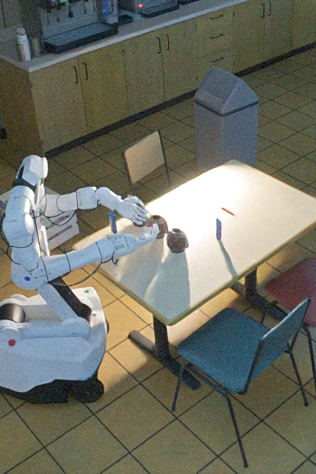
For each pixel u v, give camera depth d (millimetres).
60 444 3028
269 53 6468
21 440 3054
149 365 3417
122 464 2922
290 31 6533
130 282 2858
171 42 5511
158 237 3106
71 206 2949
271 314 3656
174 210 3297
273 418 3088
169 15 5474
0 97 5373
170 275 2882
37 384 3096
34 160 2650
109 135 5580
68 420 3144
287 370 3332
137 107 5599
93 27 5110
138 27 5252
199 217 3235
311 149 5200
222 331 2991
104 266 2959
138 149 3772
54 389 3112
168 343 3352
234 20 5905
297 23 6549
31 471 2909
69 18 5034
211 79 4563
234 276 2853
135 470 2893
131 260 2984
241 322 3029
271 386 3252
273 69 6602
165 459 2934
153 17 5452
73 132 5249
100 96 5265
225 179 3513
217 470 2870
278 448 2945
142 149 3799
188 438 3023
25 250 2550
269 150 5219
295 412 3109
